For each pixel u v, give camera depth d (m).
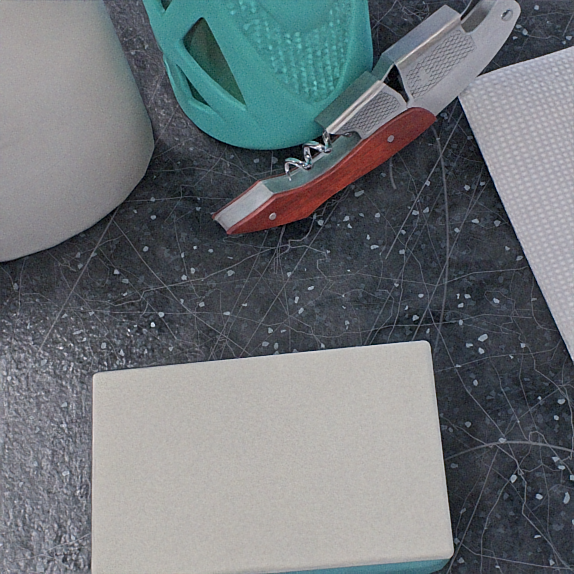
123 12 0.546
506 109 0.499
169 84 0.530
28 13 0.422
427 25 0.484
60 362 0.486
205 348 0.482
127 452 0.439
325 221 0.497
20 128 0.440
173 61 0.479
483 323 0.474
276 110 0.484
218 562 0.421
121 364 0.483
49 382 0.483
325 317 0.482
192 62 0.471
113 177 0.491
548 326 0.471
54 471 0.469
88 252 0.503
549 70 0.503
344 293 0.485
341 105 0.481
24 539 0.461
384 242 0.491
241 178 0.509
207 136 0.518
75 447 0.472
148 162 0.511
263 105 0.481
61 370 0.485
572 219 0.480
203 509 0.428
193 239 0.500
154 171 0.514
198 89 0.483
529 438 0.455
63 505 0.464
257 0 0.431
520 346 0.469
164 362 0.481
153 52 0.537
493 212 0.491
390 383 0.439
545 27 0.521
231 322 0.485
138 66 0.535
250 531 0.424
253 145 0.505
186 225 0.503
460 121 0.508
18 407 0.481
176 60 0.476
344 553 0.418
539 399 0.460
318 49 0.464
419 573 0.431
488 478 0.451
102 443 0.441
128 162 0.495
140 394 0.447
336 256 0.491
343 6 0.459
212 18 0.439
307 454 0.432
